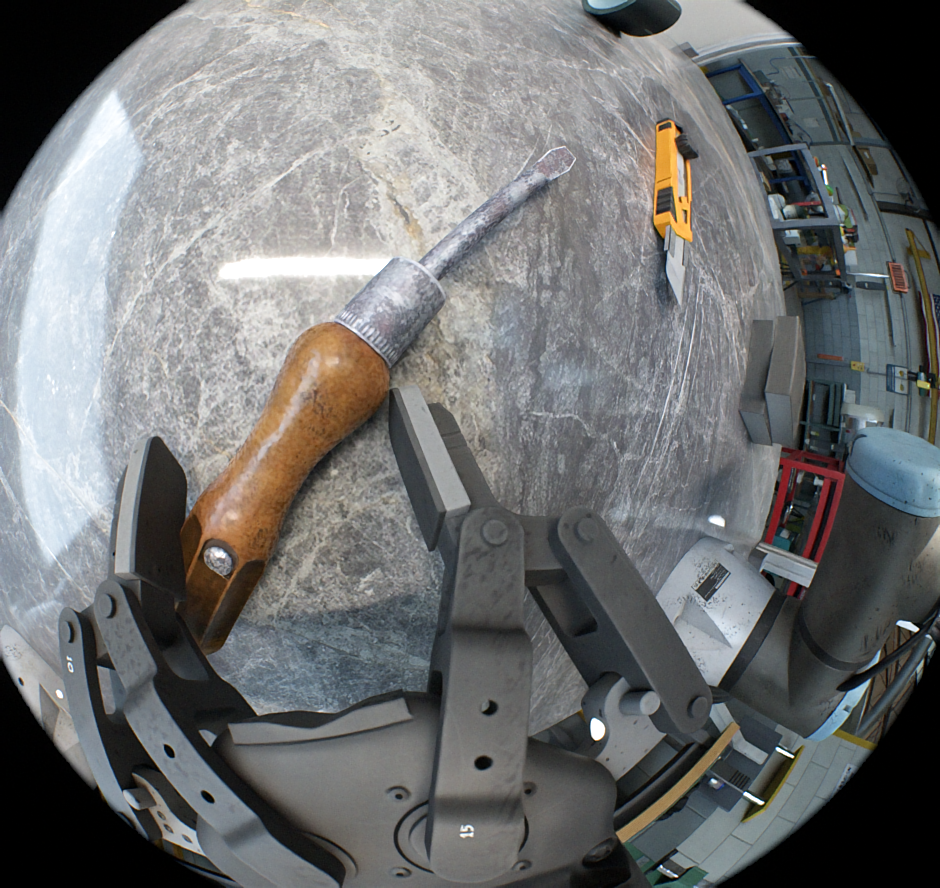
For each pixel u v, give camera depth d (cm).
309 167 7.0
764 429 20.2
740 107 132.2
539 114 9.6
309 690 9.8
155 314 6.0
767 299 23.5
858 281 184.7
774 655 10.4
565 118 10.2
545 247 10.9
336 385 6.4
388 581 10.5
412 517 10.5
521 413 11.6
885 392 176.7
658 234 13.6
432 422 7.3
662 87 13.2
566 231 11.1
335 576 9.7
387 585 10.5
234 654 8.3
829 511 83.4
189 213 5.7
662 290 14.1
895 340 129.9
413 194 8.6
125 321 5.5
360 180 7.8
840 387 244.4
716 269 16.9
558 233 11.0
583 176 11.1
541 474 12.4
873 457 6.0
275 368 8.0
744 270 19.7
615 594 5.2
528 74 8.9
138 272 5.3
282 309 7.8
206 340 7.0
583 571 5.5
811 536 91.9
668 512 17.4
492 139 9.1
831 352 278.9
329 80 6.0
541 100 9.5
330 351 6.3
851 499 7.5
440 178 8.8
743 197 20.3
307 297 8.0
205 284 6.6
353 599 10.1
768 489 31.2
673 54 14.4
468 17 6.5
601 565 5.6
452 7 5.9
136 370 6.0
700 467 18.5
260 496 6.4
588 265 11.8
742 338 19.9
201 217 5.9
